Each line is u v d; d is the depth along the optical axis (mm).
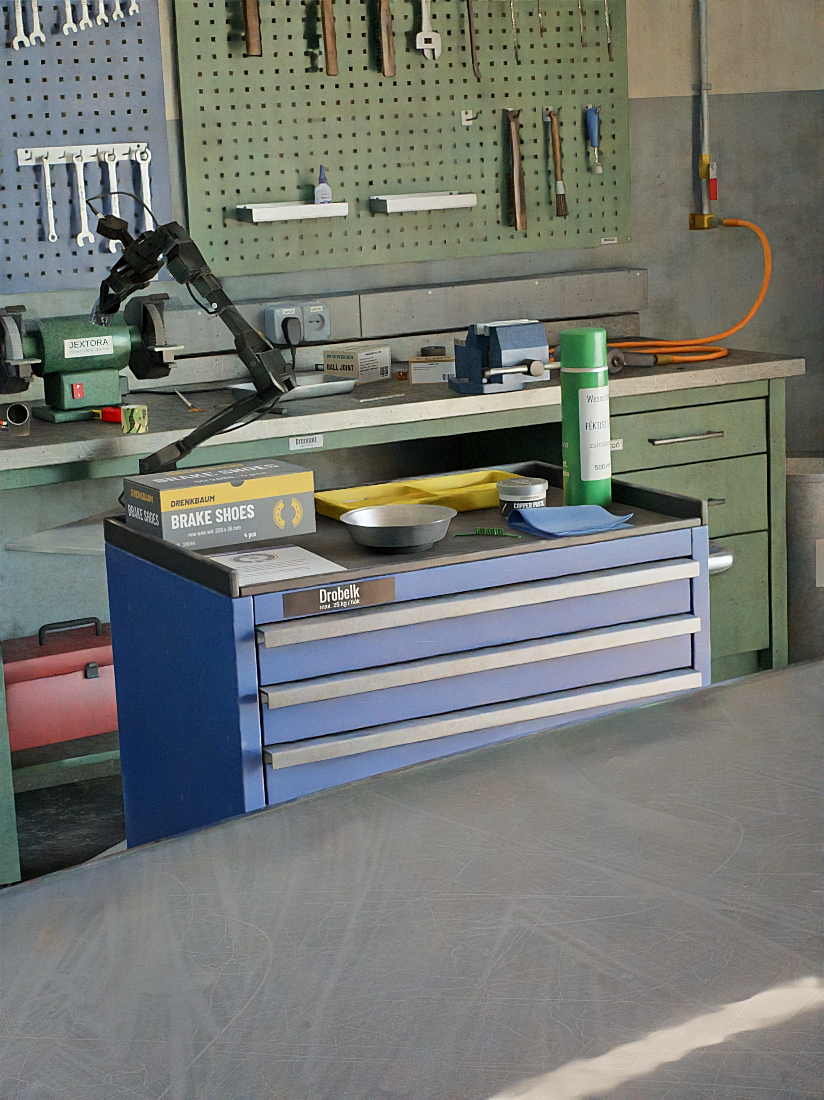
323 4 4950
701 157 5534
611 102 5404
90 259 4839
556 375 4843
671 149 5533
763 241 5357
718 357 5014
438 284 5235
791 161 5713
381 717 2655
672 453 4880
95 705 4591
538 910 599
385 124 5125
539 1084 489
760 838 632
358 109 5087
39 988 607
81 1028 570
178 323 4854
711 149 5590
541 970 555
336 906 630
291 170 5031
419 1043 522
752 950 547
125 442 4222
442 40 5160
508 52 5248
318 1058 523
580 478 2951
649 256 5552
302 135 5031
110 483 4966
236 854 700
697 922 572
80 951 631
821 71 5713
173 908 655
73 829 4700
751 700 800
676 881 606
